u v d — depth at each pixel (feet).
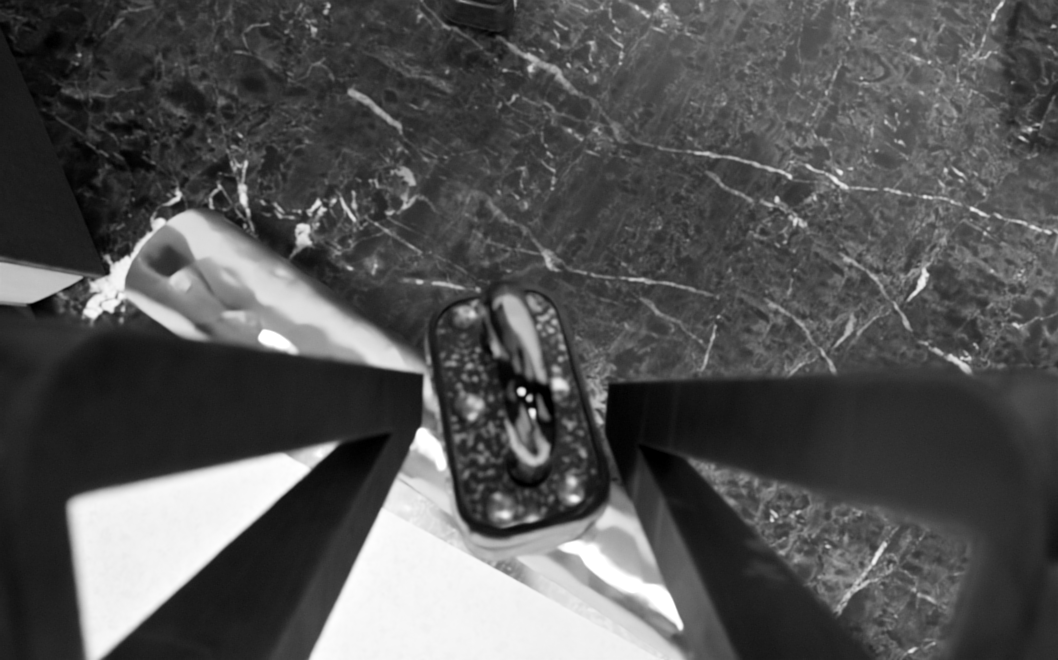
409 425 0.313
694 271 0.728
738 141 0.741
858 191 0.757
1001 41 0.789
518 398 0.234
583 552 0.571
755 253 0.738
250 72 0.679
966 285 0.768
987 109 0.782
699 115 0.737
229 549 0.210
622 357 0.713
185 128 0.668
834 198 0.752
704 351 0.725
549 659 0.695
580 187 0.716
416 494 0.680
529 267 0.705
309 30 0.688
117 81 0.662
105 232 0.654
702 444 0.214
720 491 0.720
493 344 0.242
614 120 0.725
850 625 0.731
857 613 0.733
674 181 0.730
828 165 0.753
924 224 0.765
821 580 0.729
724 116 0.741
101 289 0.651
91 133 0.657
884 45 0.769
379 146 0.692
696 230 0.730
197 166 0.668
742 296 0.733
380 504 0.273
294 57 0.685
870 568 0.737
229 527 0.662
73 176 0.653
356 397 0.227
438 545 0.686
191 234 0.552
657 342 0.719
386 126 0.694
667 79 0.734
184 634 0.178
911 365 0.755
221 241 0.563
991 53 0.786
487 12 0.670
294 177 0.679
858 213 0.755
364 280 0.683
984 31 0.786
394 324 0.685
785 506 0.728
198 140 0.669
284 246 0.675
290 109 0.682
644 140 0.728
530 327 0.241
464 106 0.705
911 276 0.760
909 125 0.768
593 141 0.721
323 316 0.565
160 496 0.655
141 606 0.648
